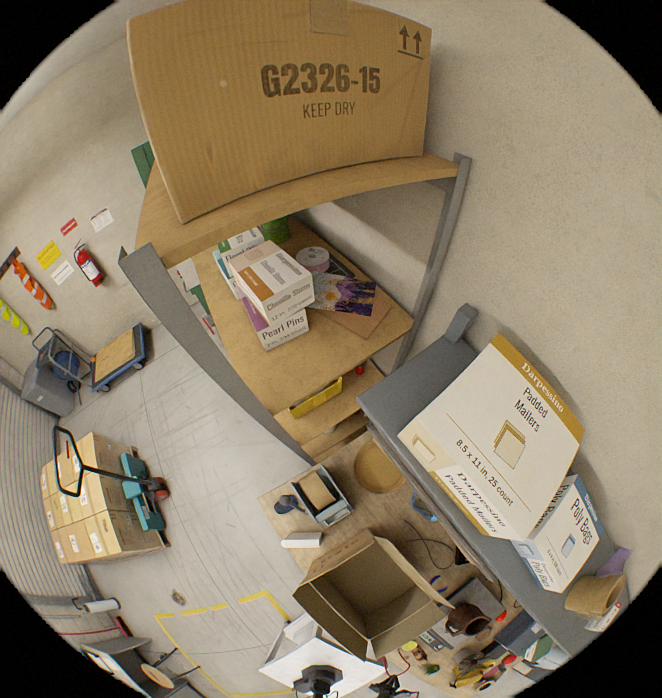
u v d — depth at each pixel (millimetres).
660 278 93
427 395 463
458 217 405
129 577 960
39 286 1157
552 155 177
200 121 141
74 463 1070
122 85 635
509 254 348
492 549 271
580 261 226
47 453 1324
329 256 847
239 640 788
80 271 1528
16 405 1068
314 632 594
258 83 138
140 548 959
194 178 181
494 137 239
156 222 226
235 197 222
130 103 830
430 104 284
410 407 452
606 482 230
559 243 249
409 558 692
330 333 662
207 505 1532
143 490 1300
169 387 2140
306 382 585
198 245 194
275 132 191
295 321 610
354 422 1382
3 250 630
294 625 842
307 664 412
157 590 963
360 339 648
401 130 266
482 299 457
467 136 278
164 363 2302
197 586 1085
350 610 522
